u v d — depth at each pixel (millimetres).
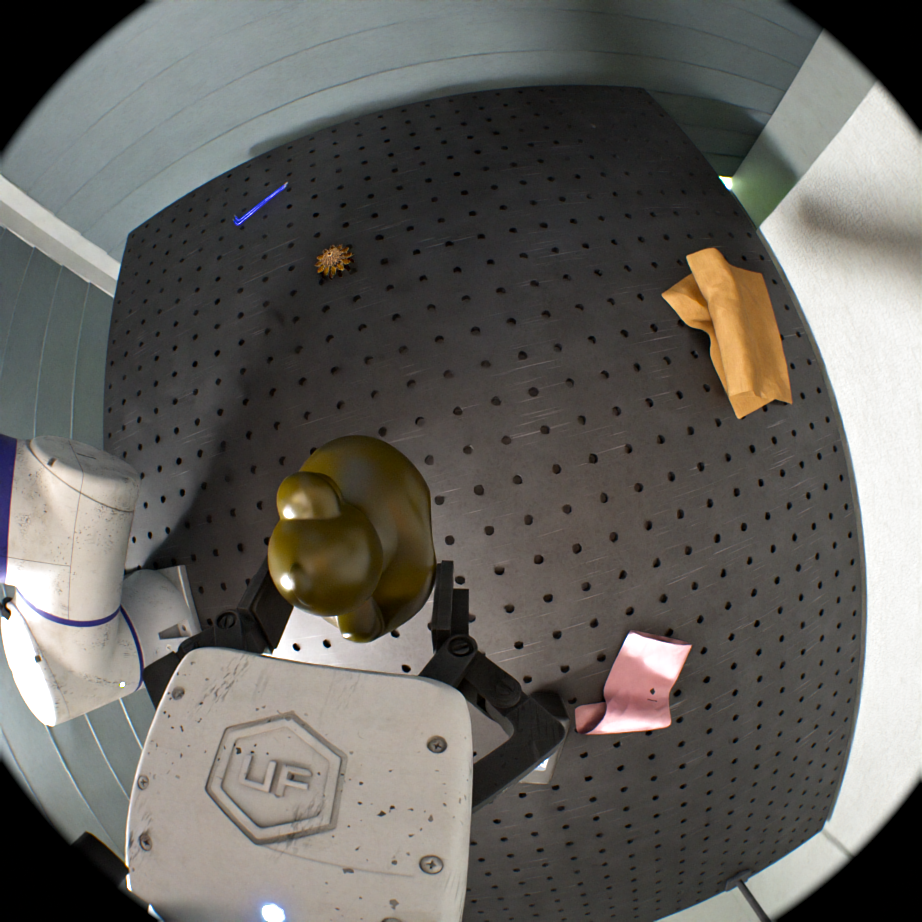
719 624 450
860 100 432
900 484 359
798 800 372
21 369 659
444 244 539
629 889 376
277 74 677
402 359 518
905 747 226
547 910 379
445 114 585
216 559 498
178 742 70
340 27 586
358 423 510
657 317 509
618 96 581
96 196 723
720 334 468
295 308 539
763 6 362
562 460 491
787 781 387
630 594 465
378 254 543
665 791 415
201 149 821
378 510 156
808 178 359
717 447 481
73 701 218
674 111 1058
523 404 502
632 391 497
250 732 79
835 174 299
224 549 499
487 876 405
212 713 82
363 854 55
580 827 415
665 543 470
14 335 611
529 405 502
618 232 529
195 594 493
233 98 693
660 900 359
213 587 493
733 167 1392
